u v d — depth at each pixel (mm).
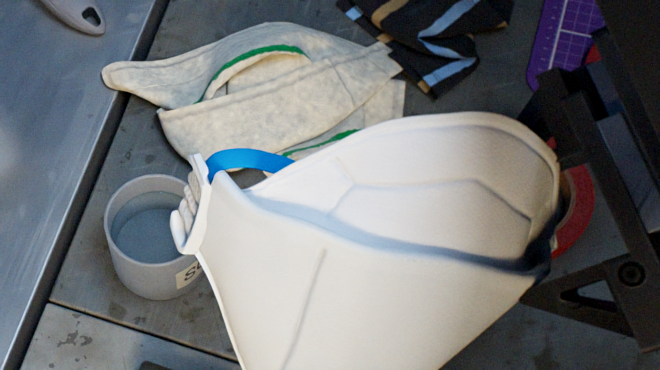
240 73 882
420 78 877
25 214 884
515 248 406
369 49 893
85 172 894
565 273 797
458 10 874
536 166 396
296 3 933
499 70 876
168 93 895
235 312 420
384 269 386
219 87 884
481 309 408
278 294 403
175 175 879
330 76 862
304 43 878
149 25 957
